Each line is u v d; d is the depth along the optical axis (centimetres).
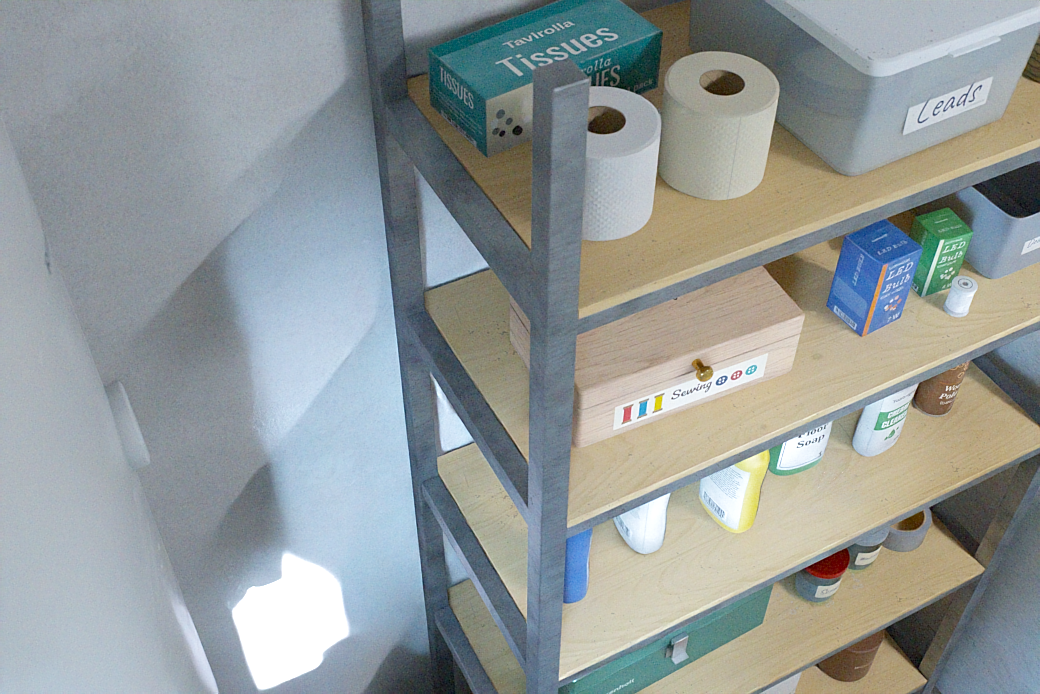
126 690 93.0
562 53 119.6
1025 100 126.7
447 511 169.8
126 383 138.8
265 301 140.8
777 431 136.6
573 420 132.1
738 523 165.0
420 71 129.6
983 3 113.4
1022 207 163.1
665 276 107.3
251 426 153.8
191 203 126.6
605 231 109.6
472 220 112.8
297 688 201.7
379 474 173.5
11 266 69.6
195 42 114.6
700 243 110.4
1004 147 121.0
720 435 135.8
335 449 164.9
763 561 164.3
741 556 164.8
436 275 151.7
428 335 146.6
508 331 147.0
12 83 108.6
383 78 123.4
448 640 196.3
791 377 142.1
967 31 110.0
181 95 117.6
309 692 204.5
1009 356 193.2
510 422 136.9
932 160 119.4
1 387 69.5
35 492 75.1
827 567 194.0
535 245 99.1
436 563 189.9
